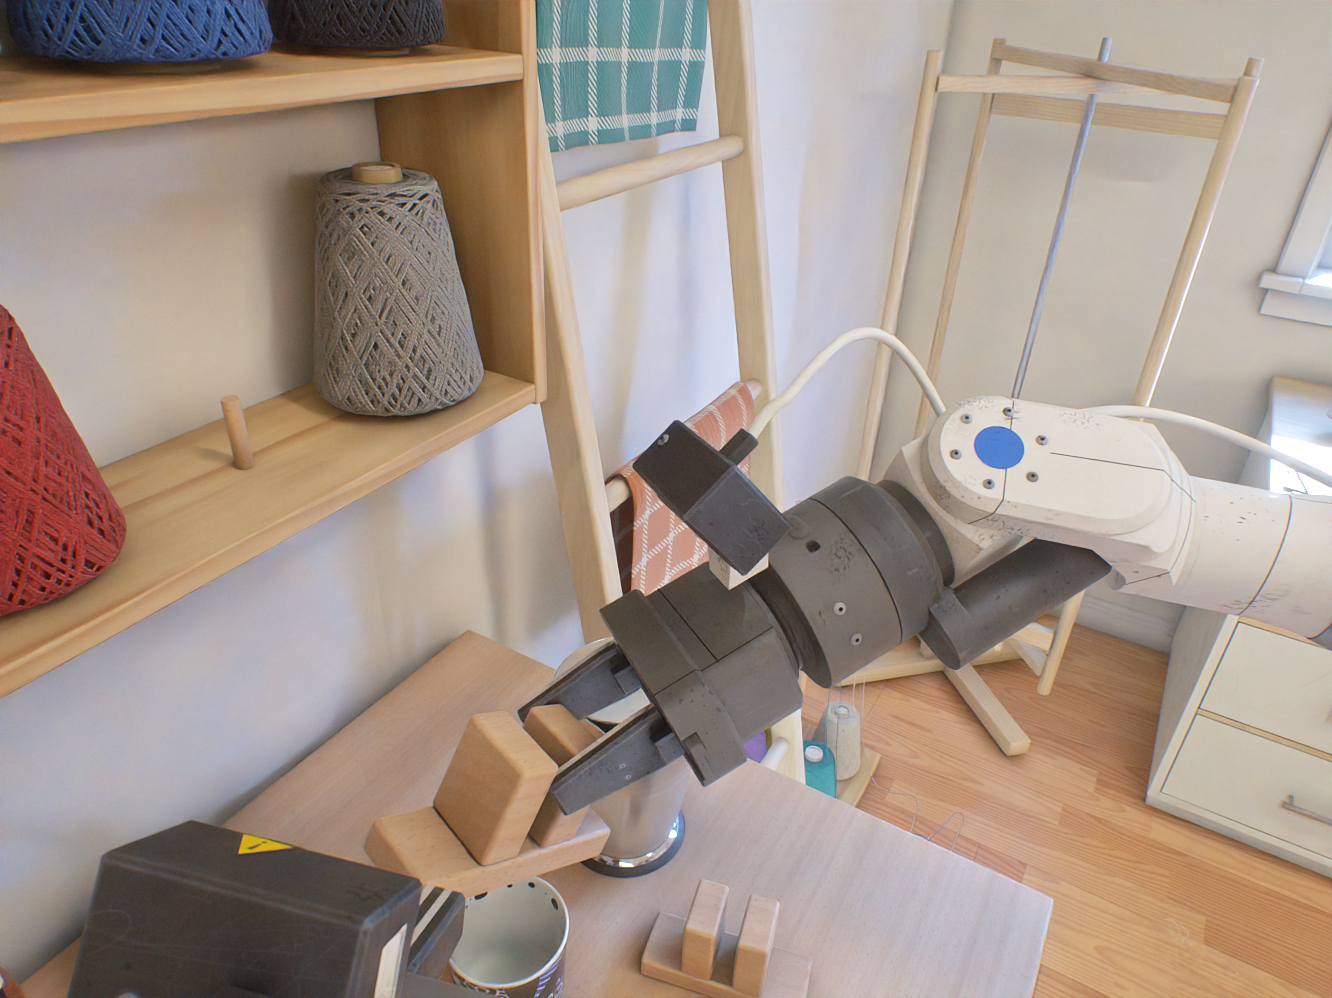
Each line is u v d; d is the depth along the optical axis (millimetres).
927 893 737
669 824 735
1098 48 1814
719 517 383
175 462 611
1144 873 1703
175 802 739
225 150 613
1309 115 1690
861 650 433
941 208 2098
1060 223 1639
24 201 518
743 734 425
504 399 717
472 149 676
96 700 650
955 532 440
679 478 398
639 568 999
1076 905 1639
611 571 917
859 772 1849
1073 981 1515
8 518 443
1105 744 1985
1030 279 2064
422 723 875
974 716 2043
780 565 428
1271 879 1703
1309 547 424
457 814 412
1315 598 425
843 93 1525
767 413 421
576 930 696
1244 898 1665
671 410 1313
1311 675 1533
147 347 606
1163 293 1938
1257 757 1642
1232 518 432
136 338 598
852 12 1459
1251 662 1575
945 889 740
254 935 197
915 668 2125
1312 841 1656
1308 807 1633
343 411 687
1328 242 1837
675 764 686
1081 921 1611
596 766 410
